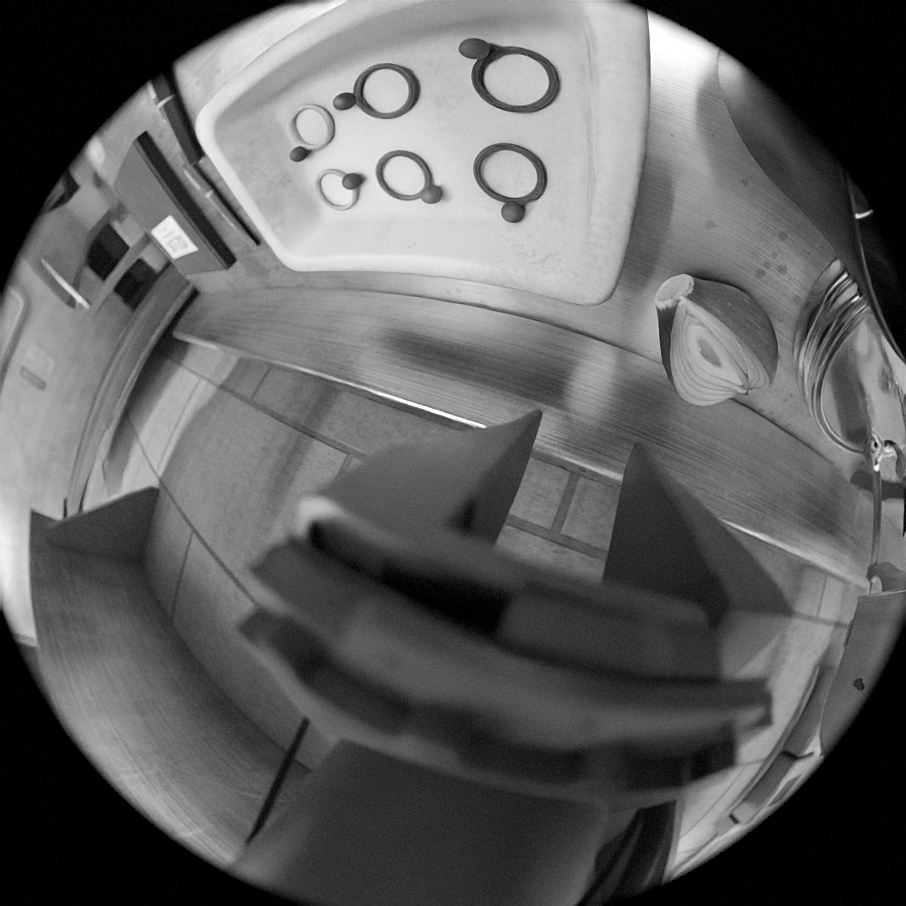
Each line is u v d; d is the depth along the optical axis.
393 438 0.292
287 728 0.198
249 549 0.279
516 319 0.216
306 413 0.323
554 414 0.185
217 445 0.340
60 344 0.254
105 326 0.416
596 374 0.189
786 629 0.139
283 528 0.280
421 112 0.080
